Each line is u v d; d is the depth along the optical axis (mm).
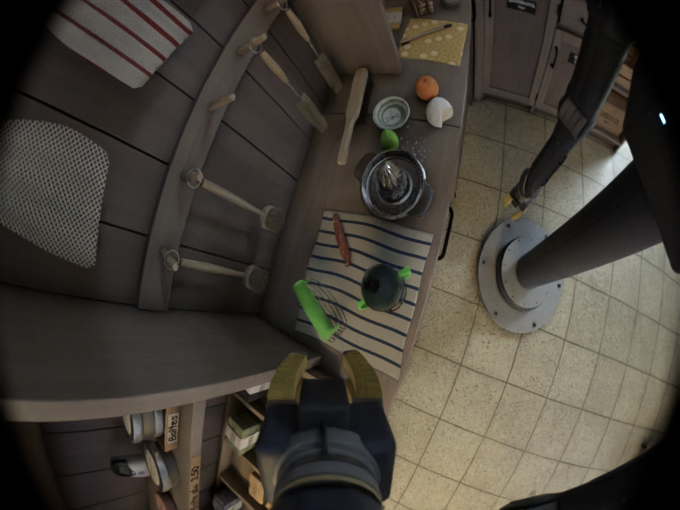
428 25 519
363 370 226
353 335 506
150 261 318
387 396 455
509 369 997
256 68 405
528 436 864
